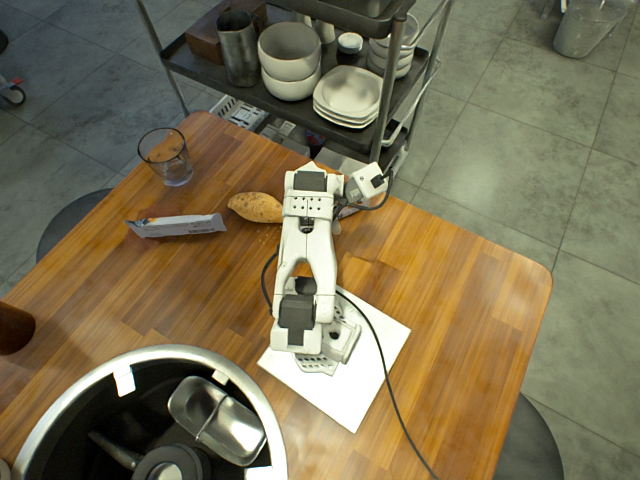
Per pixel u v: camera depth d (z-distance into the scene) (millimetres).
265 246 662
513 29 2093
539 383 1227
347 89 1057
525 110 1801
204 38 1122
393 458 509
